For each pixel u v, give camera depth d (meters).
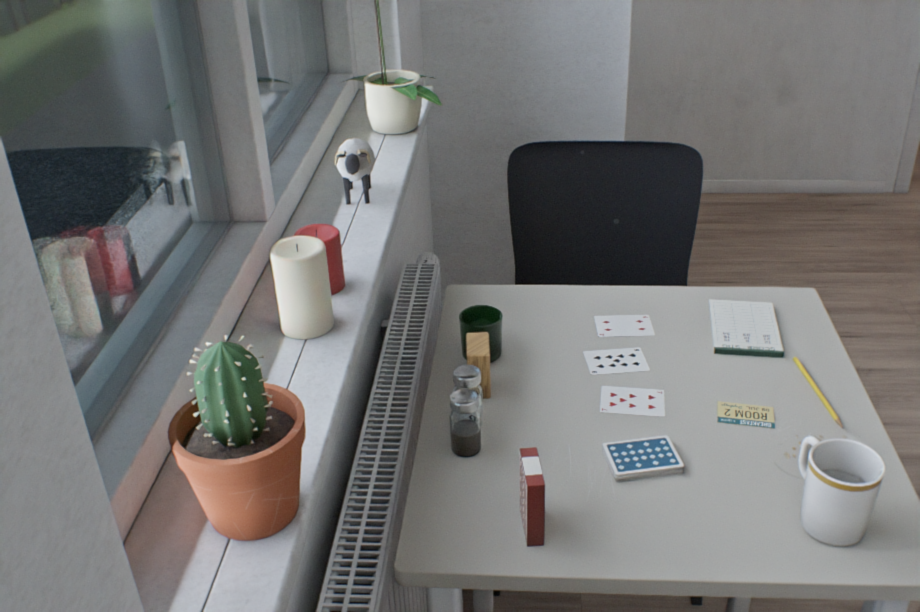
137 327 1.066
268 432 0.825
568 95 2.373
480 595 1.884
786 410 1.258
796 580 0.998
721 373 1.339
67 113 4.952
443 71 2.362
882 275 3.095
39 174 4.193
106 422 0.906
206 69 1.186
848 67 3.433
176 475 0.915
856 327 2.822
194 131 1.237
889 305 2.927
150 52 5.983
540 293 1.557
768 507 1.098
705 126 3.589
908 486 1.118
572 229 2.035
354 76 1.936
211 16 1.156
